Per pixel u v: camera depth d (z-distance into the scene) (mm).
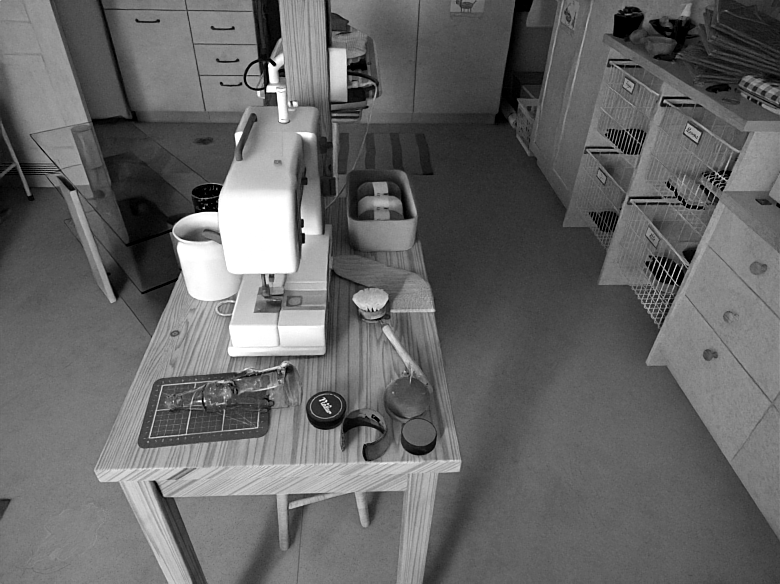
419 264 1114
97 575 1318
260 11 3301
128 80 3488
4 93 2600
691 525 1456
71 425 1673
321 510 1467
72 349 1940
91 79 3464
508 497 1510
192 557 961
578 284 2326
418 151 3411
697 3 2123
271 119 947
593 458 1620
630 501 1509
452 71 3547
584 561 1372
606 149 2444
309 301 889
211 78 3504
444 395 831
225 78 3508
